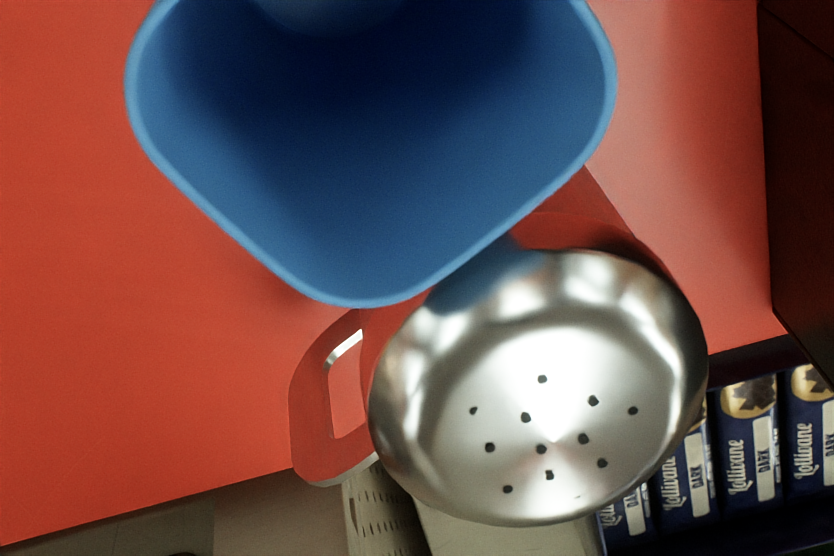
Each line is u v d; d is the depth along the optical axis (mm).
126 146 264
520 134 181
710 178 282
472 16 213
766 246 296
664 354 193
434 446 200
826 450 626
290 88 226
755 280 302
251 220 174
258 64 222
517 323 187
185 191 163
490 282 188
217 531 383
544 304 186
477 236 174
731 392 595
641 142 274
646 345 191
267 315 296
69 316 291
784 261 286
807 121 244
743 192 285
